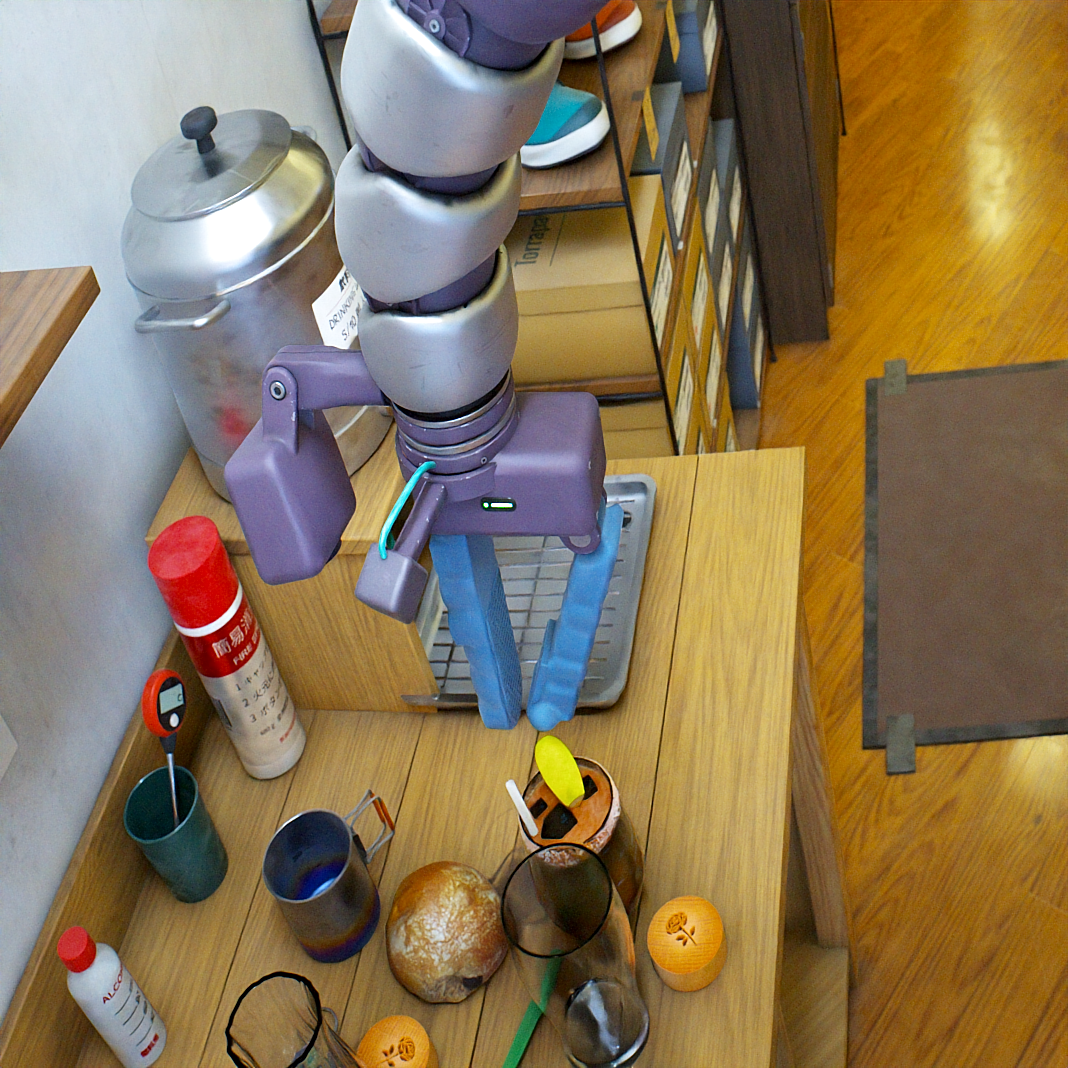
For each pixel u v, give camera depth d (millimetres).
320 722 1188
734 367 2609
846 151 3476
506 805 1093
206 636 1060
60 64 1099
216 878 1048
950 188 3269
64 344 832
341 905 968
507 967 971
